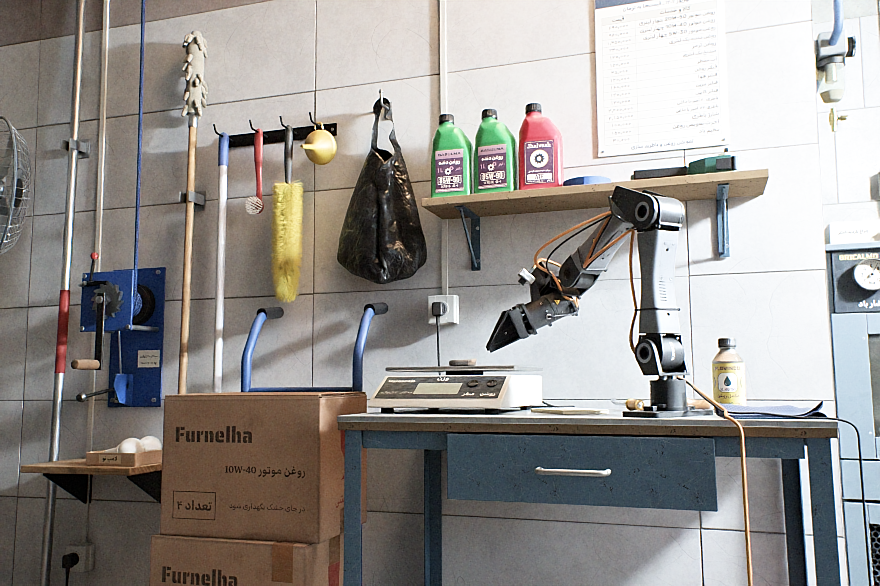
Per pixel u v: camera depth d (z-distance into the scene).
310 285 2.167
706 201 1.855
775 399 1.766
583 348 1.911
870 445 1.830
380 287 2.100
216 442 1.686
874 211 2.375
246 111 2.291
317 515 1.597
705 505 1.305
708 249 1.843
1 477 2.436
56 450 2.308
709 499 1.304
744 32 1.868
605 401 1.883
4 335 2.491
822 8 2.480
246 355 1.987
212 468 1.684
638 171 1.778
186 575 1.670
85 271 2.416
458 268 2.035
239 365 2.212
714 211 1.847
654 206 1.437
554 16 2.022
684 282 1.853
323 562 1.641
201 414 1.705
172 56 2.394
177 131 2.361
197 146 2.333
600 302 1.910
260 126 2.271
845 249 1.885
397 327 2.072
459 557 1.957
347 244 2.065
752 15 1.866
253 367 2.198
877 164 2.386
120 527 2.282
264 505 1.638
